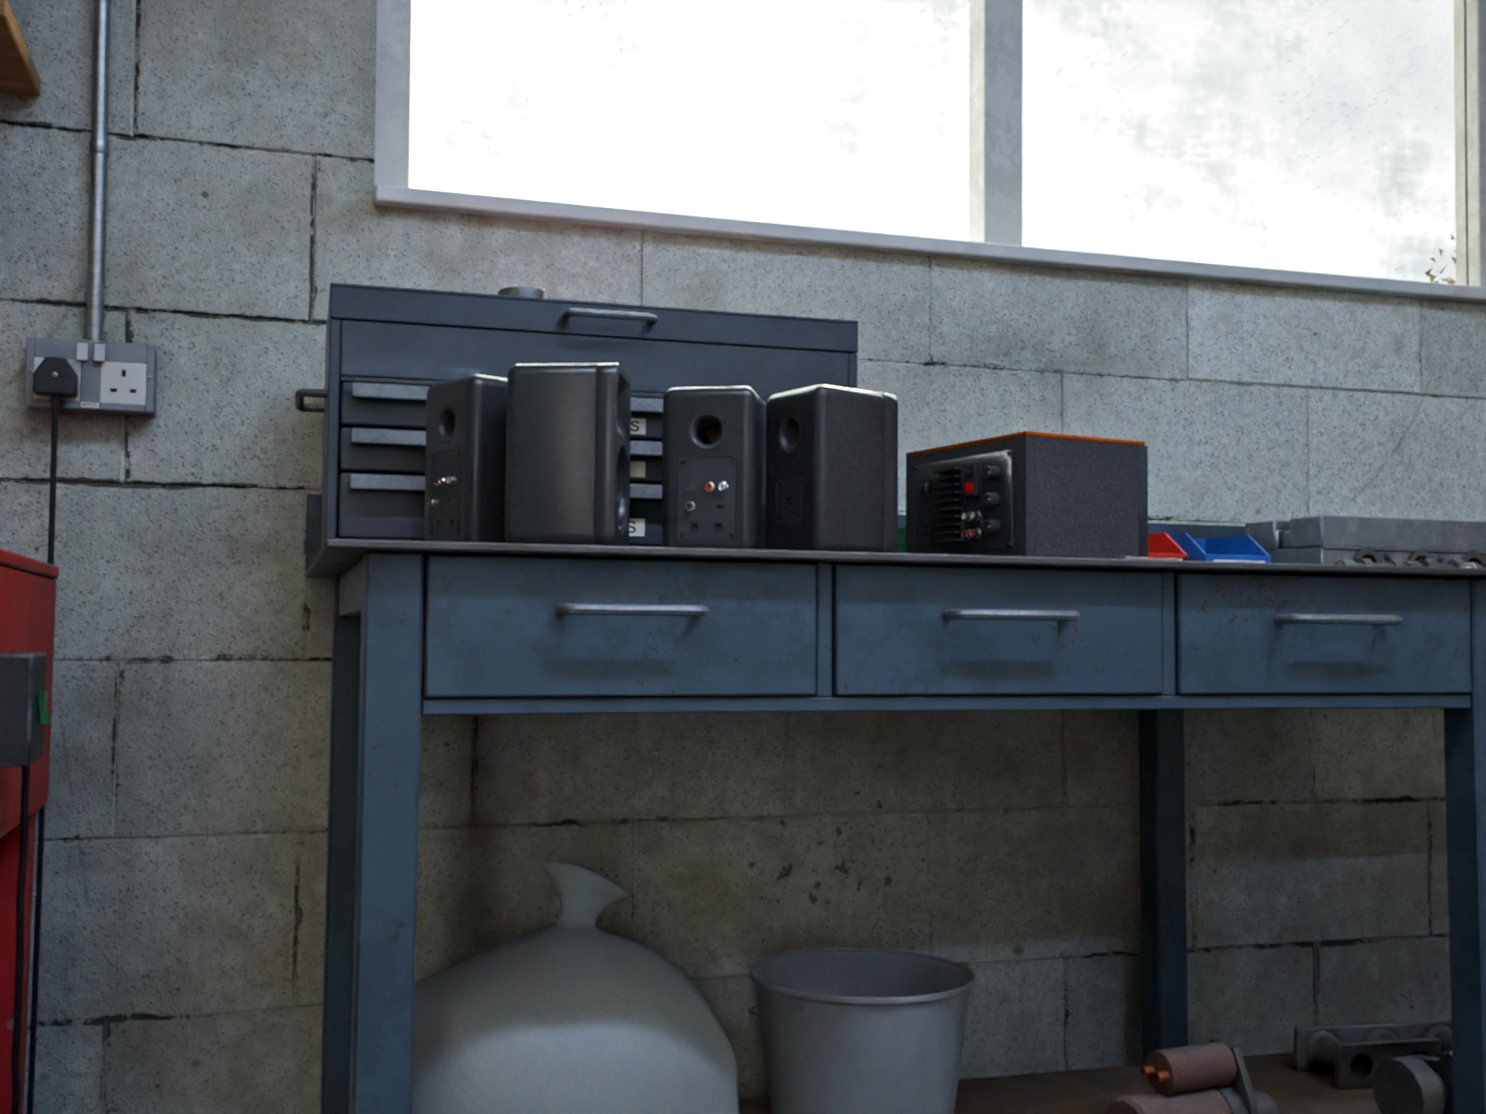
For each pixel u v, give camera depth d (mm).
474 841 2042
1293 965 2422
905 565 1519
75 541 1913
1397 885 2488
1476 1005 1657
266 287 1998
